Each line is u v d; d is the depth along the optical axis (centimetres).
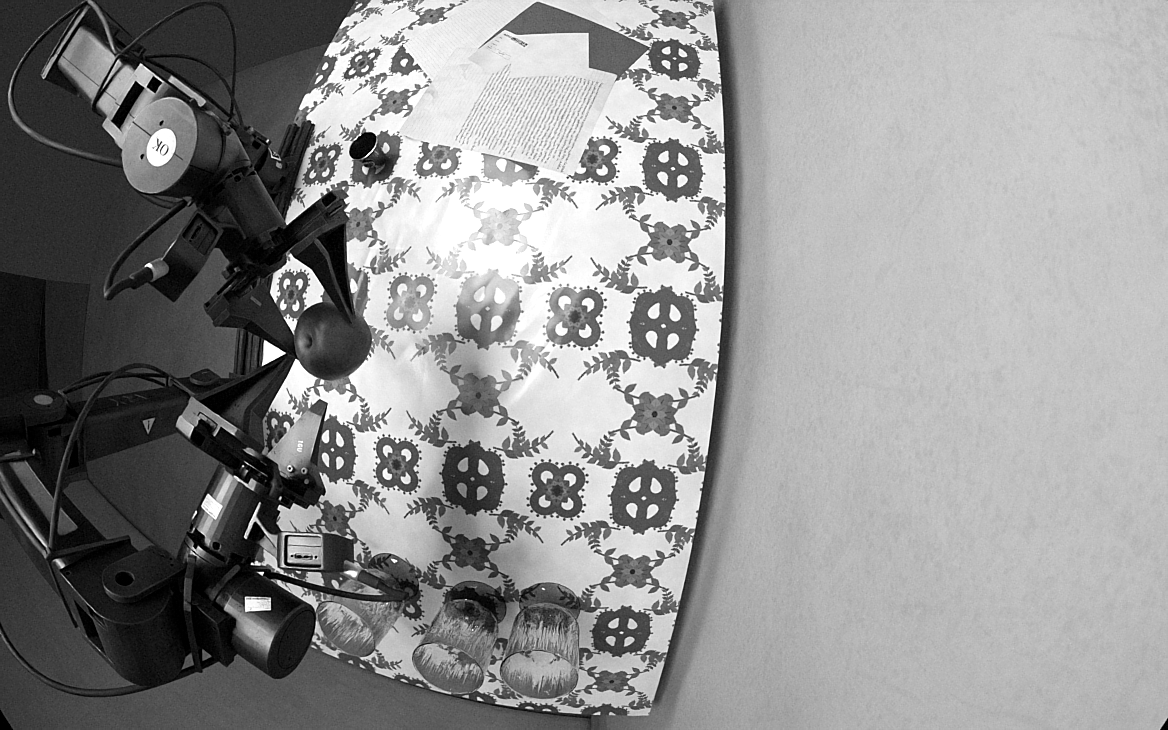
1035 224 9.9
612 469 48.1
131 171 9.9
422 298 49.0
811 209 35.5
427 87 50.3
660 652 47.0
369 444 48.3
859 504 23.1
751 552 38.7
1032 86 7.5
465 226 49.3
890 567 17.9
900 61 18.2
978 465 13.2
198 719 46.4
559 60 50.2
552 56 50.2
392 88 50.4
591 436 48.3
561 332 48.8
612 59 50.3
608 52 50.4
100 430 16.7
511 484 48.1
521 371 48.6
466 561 47.7
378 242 49.3
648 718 54.5
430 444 48.3
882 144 22.7
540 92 50.0
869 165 24.9
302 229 22.3
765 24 43.7
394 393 48.5
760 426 43.7
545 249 49.2
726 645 37.2
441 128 49.9
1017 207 11.0
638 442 48.3
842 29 24.8
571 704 46.6
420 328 48.8
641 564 47.6
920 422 18.7
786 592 29.3
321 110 50.4
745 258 55.1
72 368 126.0
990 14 8.1
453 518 47.9
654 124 49.9
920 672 11.5
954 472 14.9
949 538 13.8
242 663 87.5
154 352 126.6
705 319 48.8
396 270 49.2
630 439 48.3
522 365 48.7
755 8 46.8
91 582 5.9
